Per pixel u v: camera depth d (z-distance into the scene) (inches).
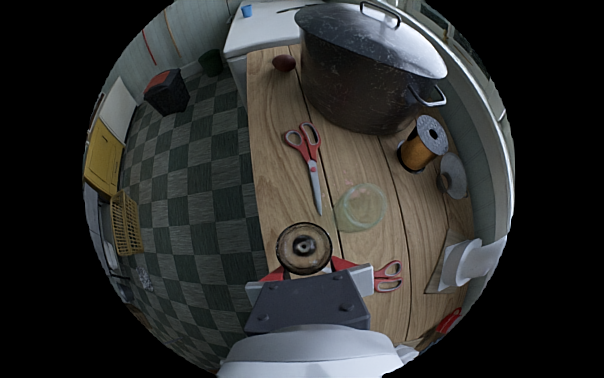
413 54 8.50
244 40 24.31
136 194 52.61
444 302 11.32
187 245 47.43
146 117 64.70
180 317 37.93
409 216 15.26
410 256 14.08
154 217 49.94
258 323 2.90
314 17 9.95
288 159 17.20
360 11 9.71
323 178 16.59
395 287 12.95
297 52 22.23
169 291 41.53
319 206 15.61
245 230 49.03
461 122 15.79
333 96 14.54
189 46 53.99
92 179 26.59
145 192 52.81
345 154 17.23
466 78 9.98
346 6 10.59
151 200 51.84
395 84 10.54
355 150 17.34
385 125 15.51
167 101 54.45
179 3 21.19
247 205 51.12
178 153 56.95
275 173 16.83
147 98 46.85
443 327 7.74
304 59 14.03
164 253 46.15
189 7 29.28
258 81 20.44
